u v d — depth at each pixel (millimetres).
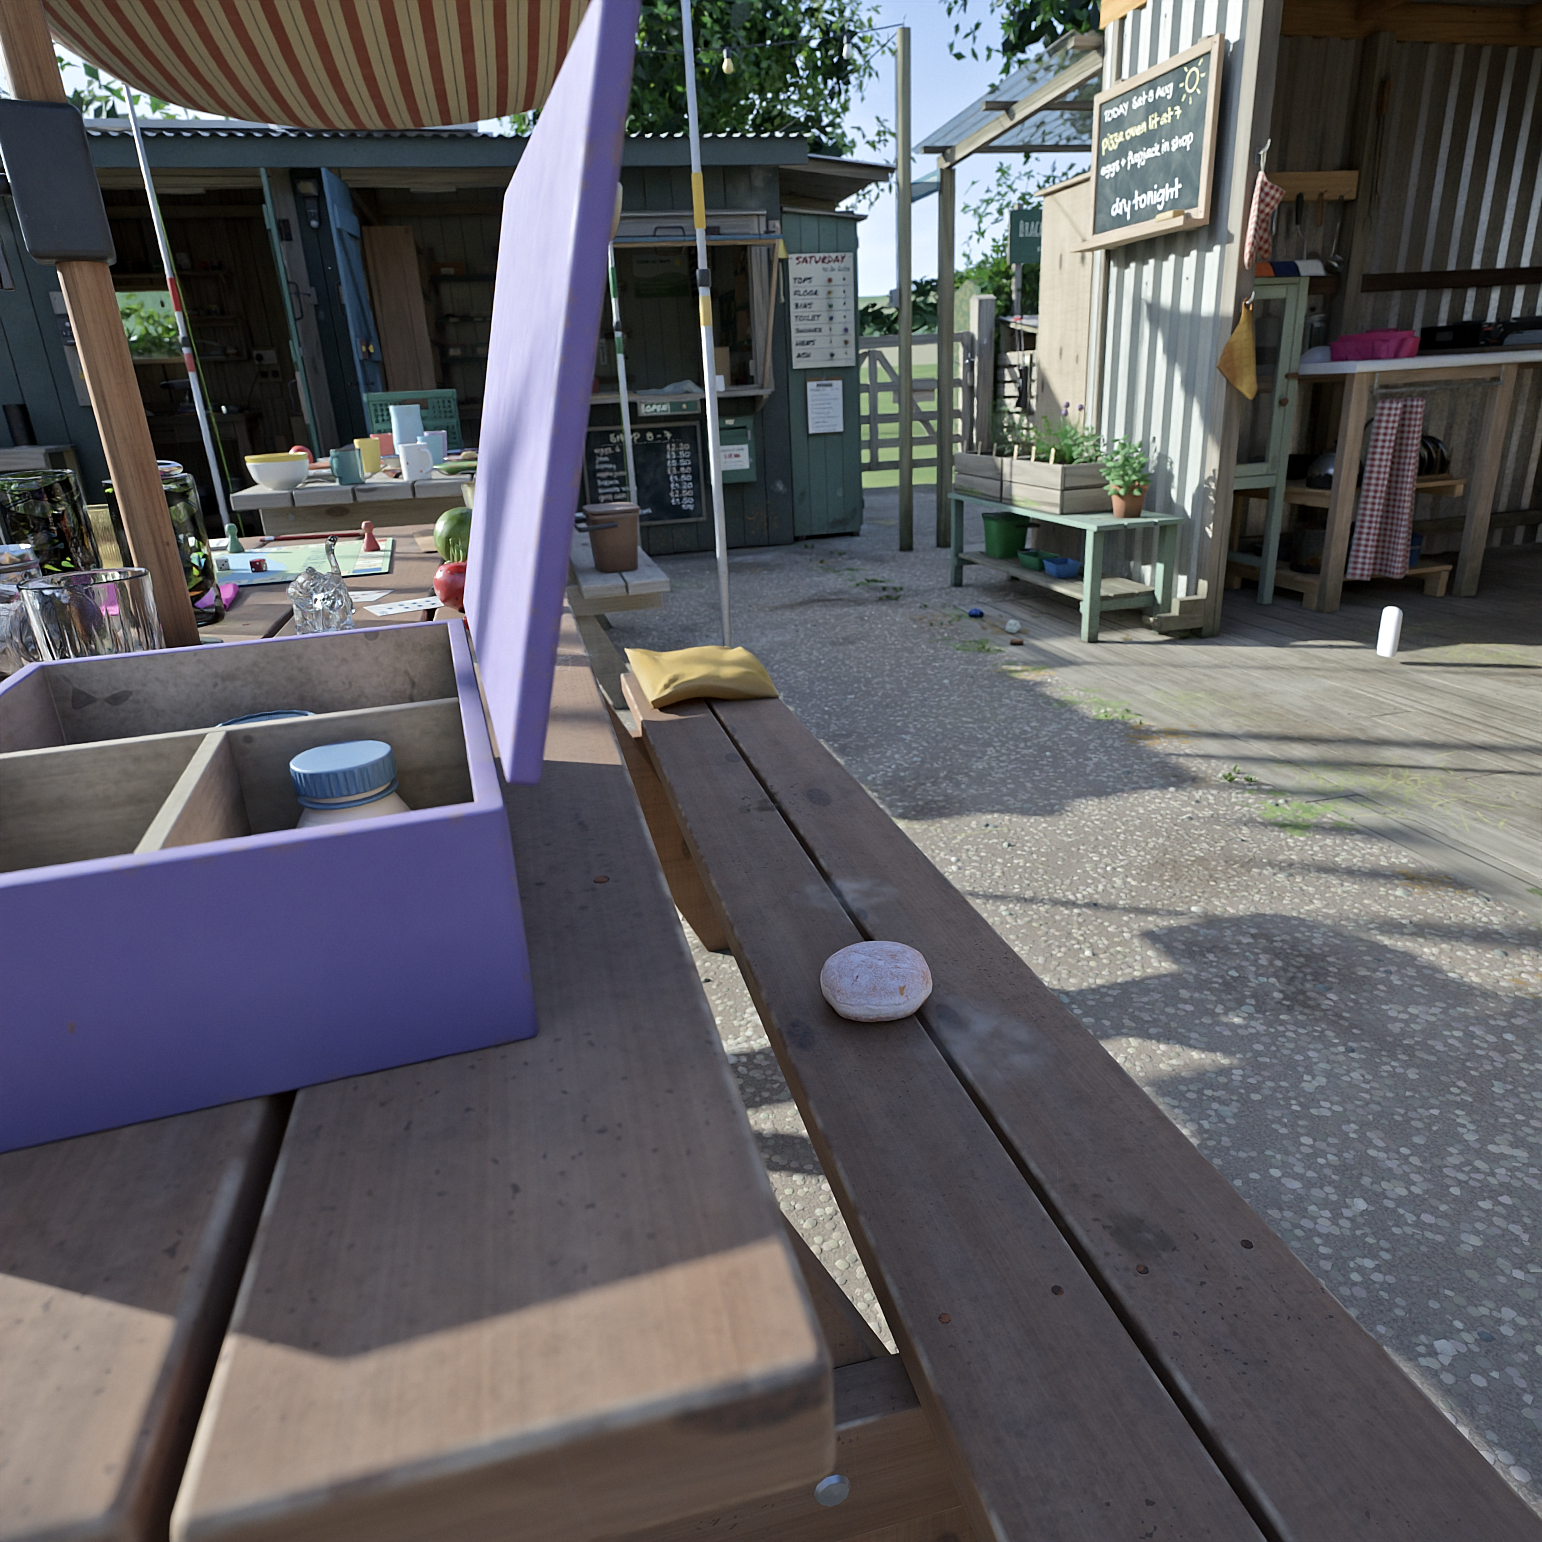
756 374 6126
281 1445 226
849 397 6393
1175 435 3863
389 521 2983
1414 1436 531
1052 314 4612
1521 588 4329
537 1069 346
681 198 5742
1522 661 3352
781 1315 251
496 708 378
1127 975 1753
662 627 4452
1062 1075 810
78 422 5423
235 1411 235
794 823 1298
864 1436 597
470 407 7764
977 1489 518
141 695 574
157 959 316
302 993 332
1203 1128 1398
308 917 325
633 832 526
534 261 380
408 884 332
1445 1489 507
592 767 619
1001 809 2437
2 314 5207
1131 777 2585
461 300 7901
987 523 4731
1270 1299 611
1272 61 3230
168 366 7601
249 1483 219
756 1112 1471
